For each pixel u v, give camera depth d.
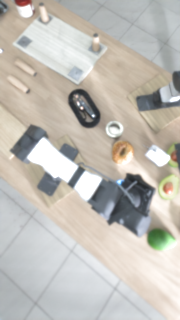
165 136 1.177
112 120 1.200
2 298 1.642
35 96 1.236
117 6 2.517
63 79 1.272
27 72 1.264
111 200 0.666
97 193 0.675
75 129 1.180
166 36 2.400
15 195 1.867
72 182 0.666
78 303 1.641
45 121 1.191
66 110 1.213
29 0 1.318
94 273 1.702
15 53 1.320
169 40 2.384
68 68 1.275
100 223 1.040
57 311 1.623
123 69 1.299
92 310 1.629
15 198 1.860
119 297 1.656
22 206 1.842
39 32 1.349
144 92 1.239
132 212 0.678
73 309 1.629
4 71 1.281
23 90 1.225
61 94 1.242
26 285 1.670
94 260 1.729
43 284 1.674
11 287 1.664
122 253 1.003
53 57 1.296
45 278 1.686
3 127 1.158
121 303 1.645
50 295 1.653
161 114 1.200
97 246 1.010
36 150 0.681
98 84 1.266
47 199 1.055
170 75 1.292
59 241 1.766
